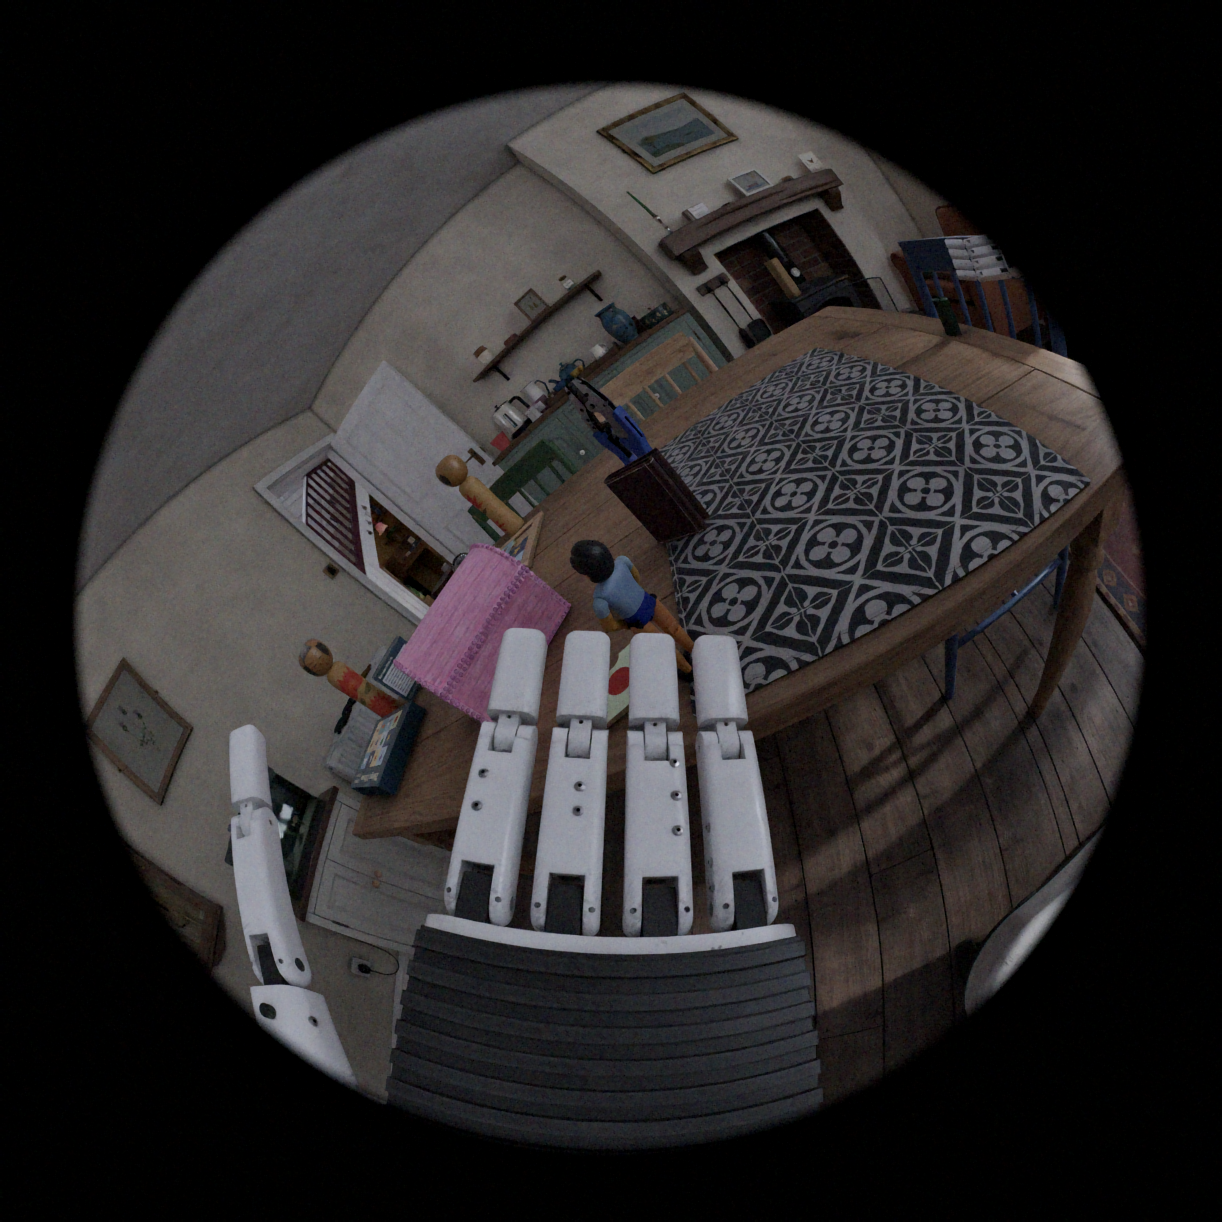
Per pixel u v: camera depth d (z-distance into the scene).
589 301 1.848
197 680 1.006
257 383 1.232
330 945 0.912
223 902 0.623
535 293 1.705
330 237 0.745
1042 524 0.144
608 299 1.839
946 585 0.197
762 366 0.657
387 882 1.120
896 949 0.418
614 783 0.332
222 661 1.163
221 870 0.708
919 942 0.391
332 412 2.204
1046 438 0.149
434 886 1.273
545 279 1.734
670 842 0.077
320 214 0.550
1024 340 0.744
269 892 0.051
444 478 0.938
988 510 0.188
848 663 0.230
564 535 0.768
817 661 0.249
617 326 1.692
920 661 0.793
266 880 0.053
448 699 0.443
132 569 0.754
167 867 0.473
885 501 0.273
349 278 1.192
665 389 1.863
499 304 1.834
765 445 0.462
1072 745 0.340
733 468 0.481
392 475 2.469
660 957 0.050
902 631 0.210
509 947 0.051
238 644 1.272
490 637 0.482
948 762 0.603
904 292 1.250
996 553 0.172
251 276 0.545
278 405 1.651
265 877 0.053
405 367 2.064
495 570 0.493
